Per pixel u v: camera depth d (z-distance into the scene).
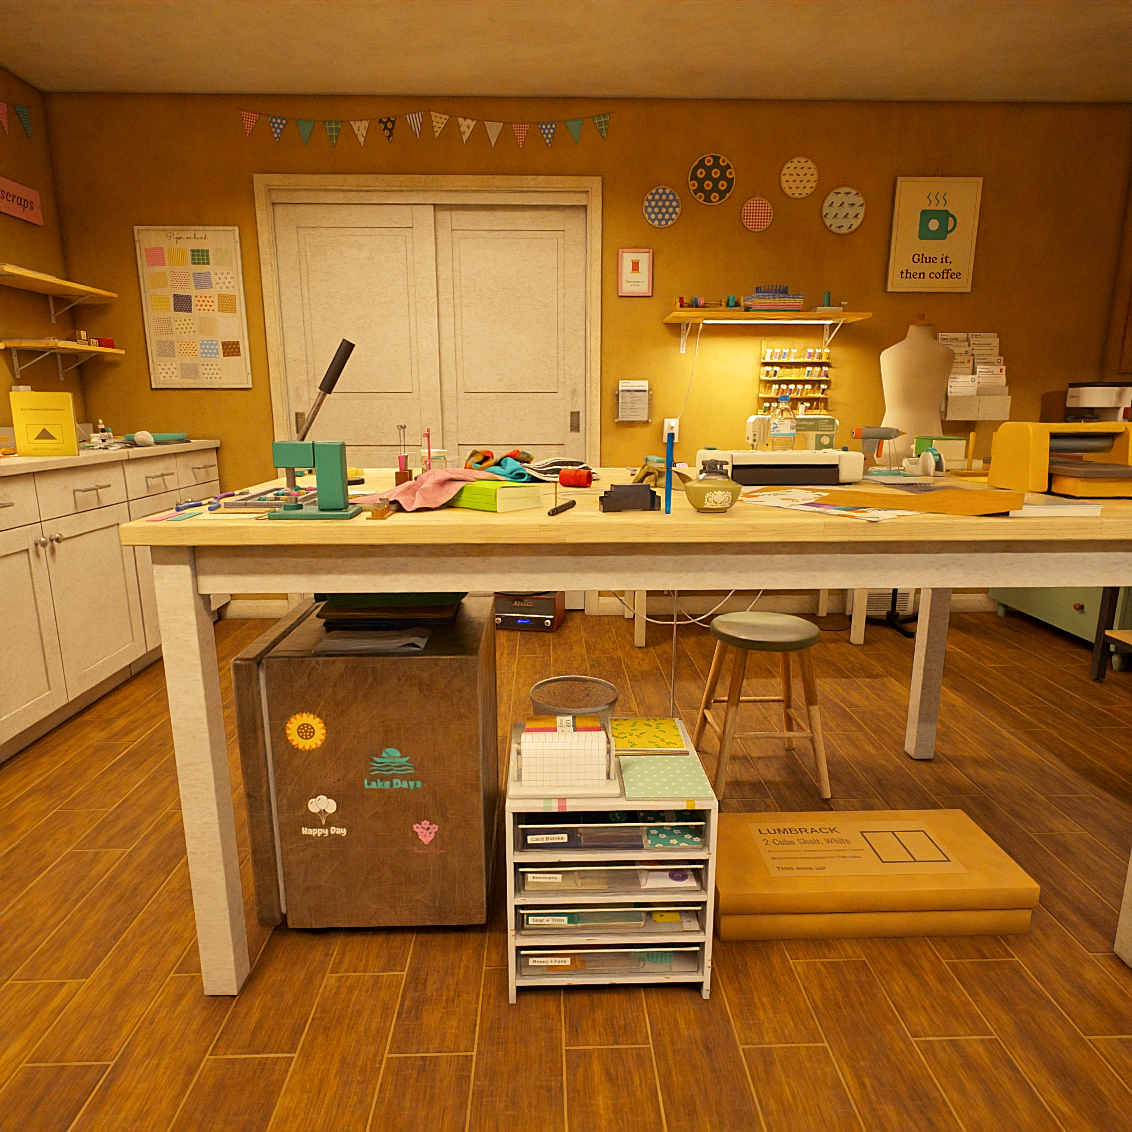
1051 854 1.812
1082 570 1.268
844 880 1.531
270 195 3.398
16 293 3.112
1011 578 1.267
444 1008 1.353
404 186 3.397
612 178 3.424
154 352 3.518
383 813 1.458
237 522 1.177
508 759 2.297
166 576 1.207
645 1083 1.204
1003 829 1.918
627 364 3.602
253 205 3.404
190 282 3.457
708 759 2.295
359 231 3.464
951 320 3.603
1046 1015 1.337
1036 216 3.513
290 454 1.199
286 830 1.459
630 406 3.615
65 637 2.469
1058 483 1.480
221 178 3.376
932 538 1.202
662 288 3.533
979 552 1.256
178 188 3.379
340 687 1.400
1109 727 2.519
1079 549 1.260
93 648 2.635
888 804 2.038
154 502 3.039
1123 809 2.011
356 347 3.568
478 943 1.516
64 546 2.480
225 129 3.334
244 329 3.503
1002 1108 1.161
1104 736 2.450
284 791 1.442
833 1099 1.176
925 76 3.137
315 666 1.389
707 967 1.360
